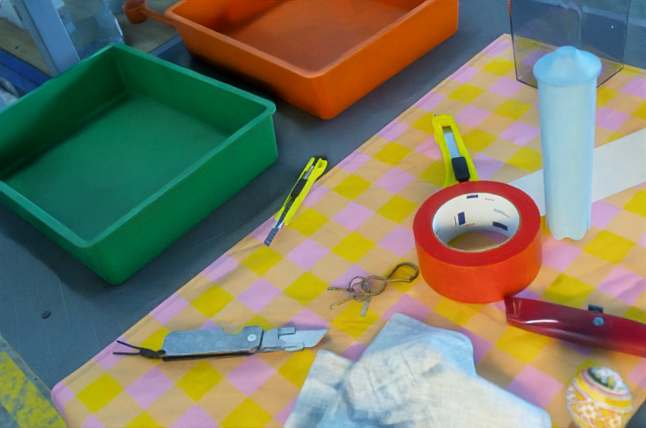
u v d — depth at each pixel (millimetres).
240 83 1071
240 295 761
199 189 835
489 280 667
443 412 601
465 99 926
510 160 825
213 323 741
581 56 614
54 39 1131
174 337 724
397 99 959
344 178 864
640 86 872
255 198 873
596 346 620
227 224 849
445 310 692
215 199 860
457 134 859
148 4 1440
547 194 699
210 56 1101
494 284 671
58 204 939
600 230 723
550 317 638
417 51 1005
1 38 1470
